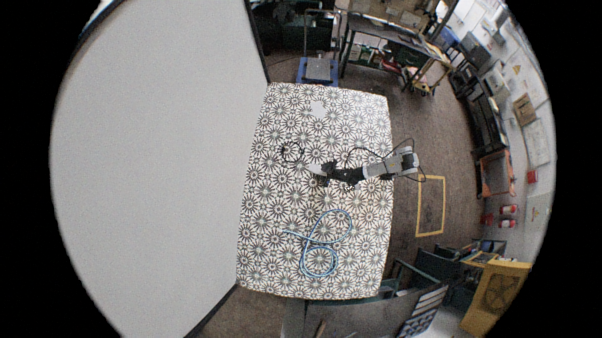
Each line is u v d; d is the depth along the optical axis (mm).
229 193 642
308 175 828
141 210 191
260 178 826
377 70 2081
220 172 555
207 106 418
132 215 162
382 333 479
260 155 861
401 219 1494
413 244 1396
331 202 788
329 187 810
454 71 1974
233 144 645
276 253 717
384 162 492
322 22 1635
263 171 836
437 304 489
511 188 716
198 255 383
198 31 264
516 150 714
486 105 1440
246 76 651
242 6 403
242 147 747
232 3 337
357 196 794
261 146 875
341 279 668
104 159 102
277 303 1248
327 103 947
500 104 1023
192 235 369
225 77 481
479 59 1158
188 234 350
